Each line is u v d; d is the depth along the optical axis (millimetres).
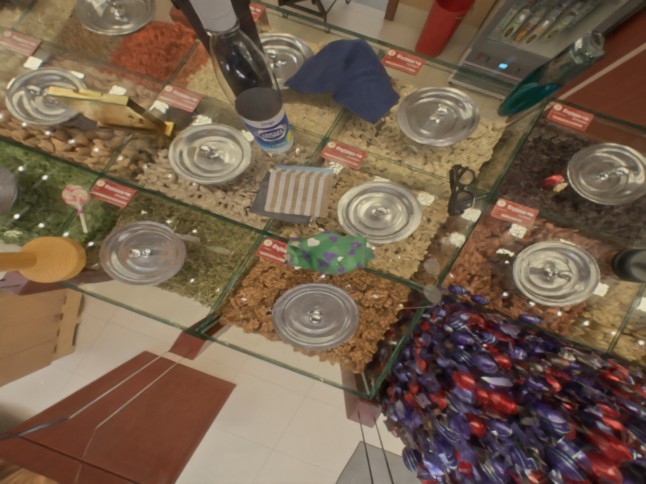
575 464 153
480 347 230
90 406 816
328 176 319
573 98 932
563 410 176
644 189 323
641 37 704
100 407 824
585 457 155
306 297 323
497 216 321
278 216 307
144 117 287
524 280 324
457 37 1283
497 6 988
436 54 1277
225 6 120
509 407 183
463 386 202
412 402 242
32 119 332
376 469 1136
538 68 263
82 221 317
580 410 184
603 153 335
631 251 308
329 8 1214
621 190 333
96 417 787
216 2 116
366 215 330
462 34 1259
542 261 325
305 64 332
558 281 323
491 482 171
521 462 160
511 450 166
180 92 336
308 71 327
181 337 306
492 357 225
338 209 321
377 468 1136
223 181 324
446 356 237
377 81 313
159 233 330
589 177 333
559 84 255
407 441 218
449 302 291
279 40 343
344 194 322
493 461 171
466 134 330
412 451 221
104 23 354
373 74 306
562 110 332
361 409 299
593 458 156
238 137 330
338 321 320
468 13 1159
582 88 883
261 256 318
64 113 343
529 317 295
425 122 340
